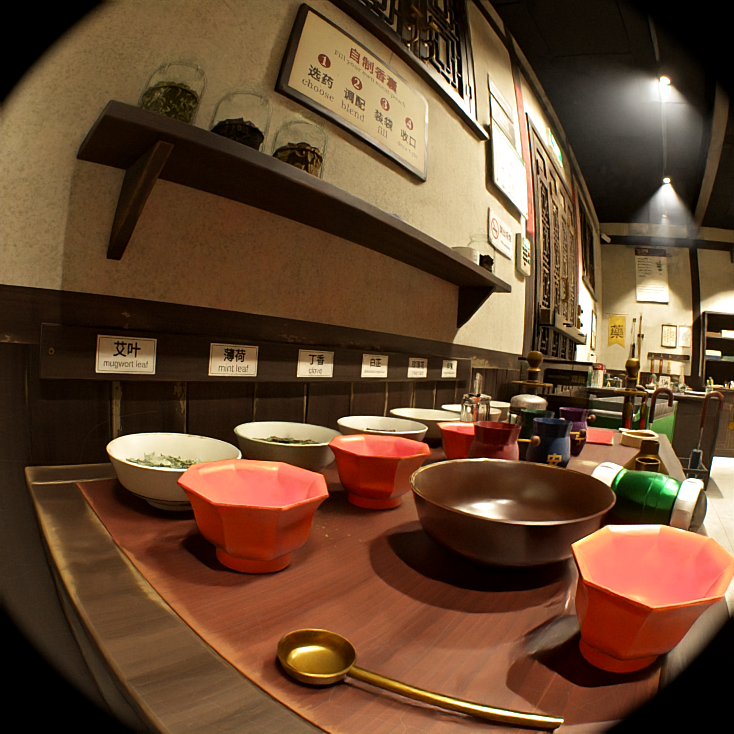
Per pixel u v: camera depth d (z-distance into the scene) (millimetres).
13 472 317
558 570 259
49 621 312
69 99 314
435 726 112
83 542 220
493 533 227
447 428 601
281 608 207
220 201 542
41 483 294
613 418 1666
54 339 359
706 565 136
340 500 419
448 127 1090
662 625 109
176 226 491
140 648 135
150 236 461
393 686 131
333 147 716
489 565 240
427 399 1057
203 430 552
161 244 476
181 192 488
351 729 110
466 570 272
